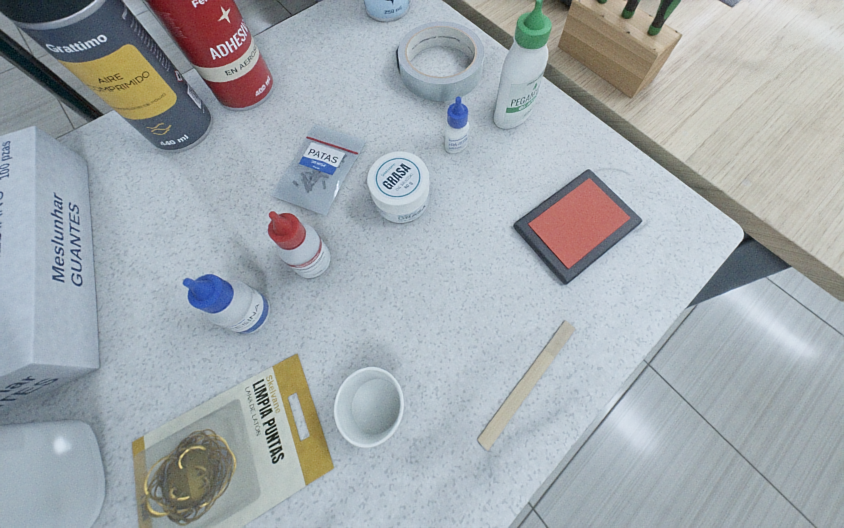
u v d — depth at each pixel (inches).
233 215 15.91
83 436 11.93
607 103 18.56
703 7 21.69
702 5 21.77
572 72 19.48
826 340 45.69
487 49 20.24
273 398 12.79
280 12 72.47
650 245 15.26
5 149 14.55
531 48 14.23
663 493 39.08
